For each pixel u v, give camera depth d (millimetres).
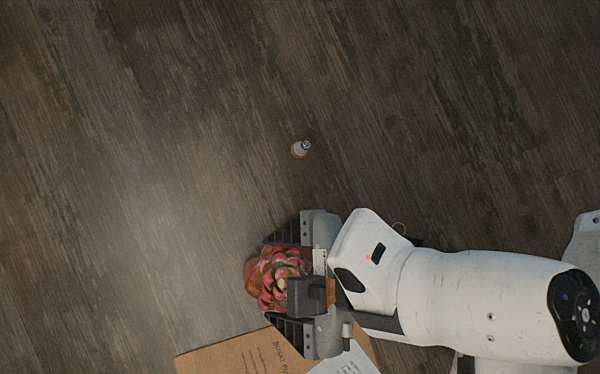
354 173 800
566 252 791
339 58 806
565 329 401
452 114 803
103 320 794
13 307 795
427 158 801
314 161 801
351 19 808
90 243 798
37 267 797
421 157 801
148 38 808
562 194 798
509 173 799
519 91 803
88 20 809
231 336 793
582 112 802
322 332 577
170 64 806
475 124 802
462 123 802
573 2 808
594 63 805
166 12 809
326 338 574
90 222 799
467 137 801
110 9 809
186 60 806
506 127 802
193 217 799
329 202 799
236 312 794
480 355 453
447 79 804
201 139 802
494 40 806
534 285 413
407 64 805
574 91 803
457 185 799
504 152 801
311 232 597
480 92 804
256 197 799
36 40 808
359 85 804
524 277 420
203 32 808
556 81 804
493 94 803
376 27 807
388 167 800
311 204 799
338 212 798
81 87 805
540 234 796
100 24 809
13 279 796
